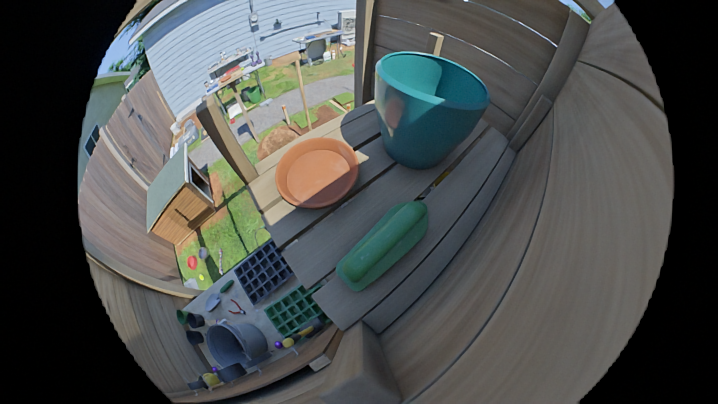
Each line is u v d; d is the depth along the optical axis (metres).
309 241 0.268
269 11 2.912
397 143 0.297
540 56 0.267
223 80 1.419
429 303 0.184
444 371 0.061
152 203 1.017
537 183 0.158
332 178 0.323
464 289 0.142
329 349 0.234
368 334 0.161
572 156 0.100
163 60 1.508
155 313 0.270
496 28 0.312
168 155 2.069
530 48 0.276
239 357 0.434
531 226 0.114
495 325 0.065
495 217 0.235
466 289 0.138
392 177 0.342
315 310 0.692
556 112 0.218
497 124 0.503
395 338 0.156
